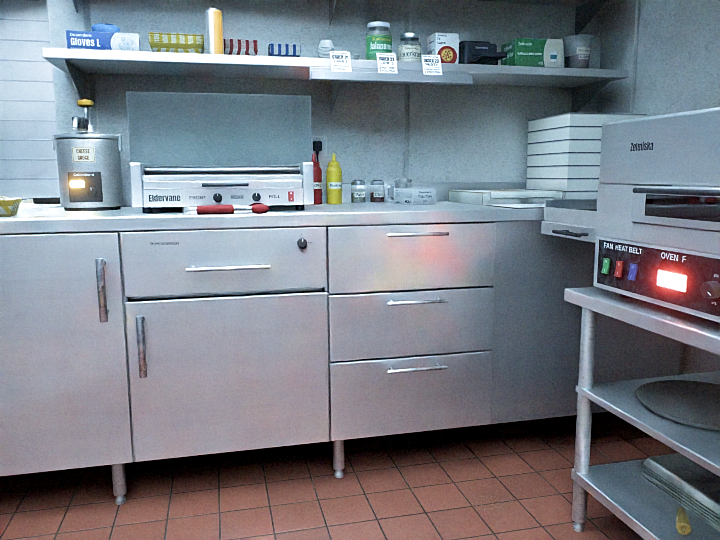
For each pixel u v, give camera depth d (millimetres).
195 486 2031
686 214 1297
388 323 1982
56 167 2452
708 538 1419
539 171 2563
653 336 2253
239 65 2124
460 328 2044
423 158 2614
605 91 2710
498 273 2071
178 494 1980
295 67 2169
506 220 2022
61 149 2017
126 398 1824
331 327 1940
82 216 1776
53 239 1714
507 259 2071
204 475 2105
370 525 1799
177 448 1882
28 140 2414
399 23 2507
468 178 2674
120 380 1813
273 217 1843
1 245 1686
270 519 1833
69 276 1738
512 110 2676
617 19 2611
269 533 1762
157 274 1793
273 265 1868
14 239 1691
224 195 1927
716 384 1665
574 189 2371
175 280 1807
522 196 2294
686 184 1278
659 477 1639
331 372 1962
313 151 2499
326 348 1946
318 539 1731
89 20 2243
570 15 2674
